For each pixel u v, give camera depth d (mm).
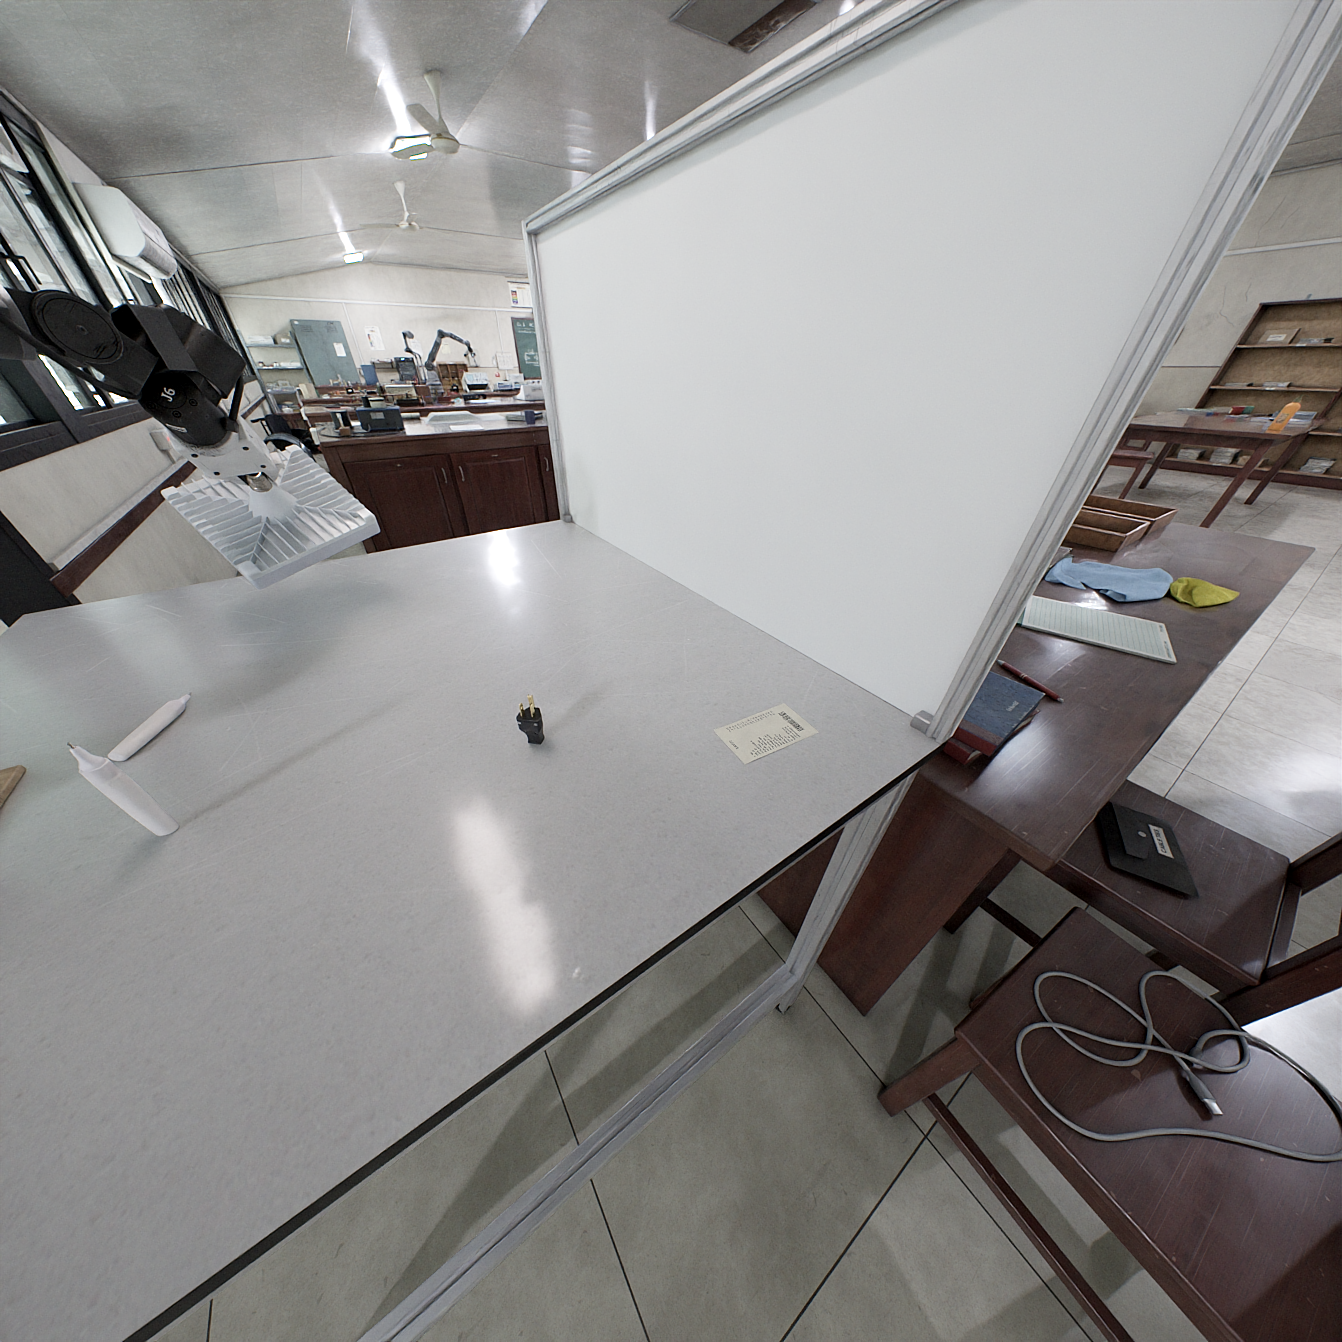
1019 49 301
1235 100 245
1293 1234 503
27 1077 270
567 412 1021
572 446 1058
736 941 1174
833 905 723
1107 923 1208
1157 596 1137
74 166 2899
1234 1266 485
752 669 625
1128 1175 540
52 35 2062
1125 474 5987
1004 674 874
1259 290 5402
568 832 409
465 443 2945
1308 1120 578
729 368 594
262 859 388
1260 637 2452
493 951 326
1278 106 226
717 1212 800
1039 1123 581
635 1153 860
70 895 362
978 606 438
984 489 401
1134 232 287
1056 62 290
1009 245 336
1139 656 926
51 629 728
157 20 2116
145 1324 201
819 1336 697
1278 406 5548
